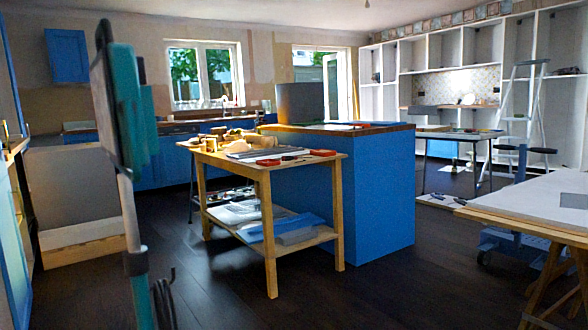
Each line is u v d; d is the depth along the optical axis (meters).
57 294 2.246
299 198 2.875
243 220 2.621
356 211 2.329
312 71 10.334
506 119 4.044
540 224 1.117
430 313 1.849
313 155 2.237
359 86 7.287
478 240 2.716
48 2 4.108
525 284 2.073
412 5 5.155
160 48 5.089
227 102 5.404
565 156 4.694
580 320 1.730
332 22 6.019
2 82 3.265
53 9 4.322
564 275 2.149
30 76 4.313
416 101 6.533
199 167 2.886
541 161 4.940
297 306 1.975
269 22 5.762
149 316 0.649
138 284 0.630
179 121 4.827
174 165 4.804
